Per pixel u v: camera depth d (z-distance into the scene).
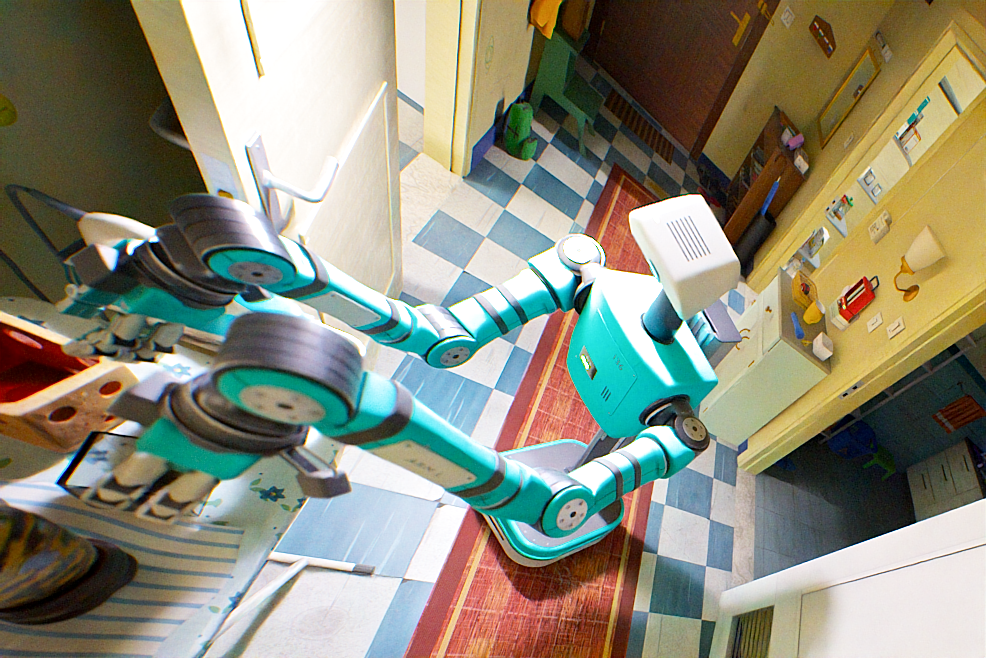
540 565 1.501
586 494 0.580
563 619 1.541
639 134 3.281
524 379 1.797
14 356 0.463
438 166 1.903
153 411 0.280
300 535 1.154
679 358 0.802
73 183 0.587
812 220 3.091
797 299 2.034
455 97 1.704
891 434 3.736
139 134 0.641
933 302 1.650
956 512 1.184
